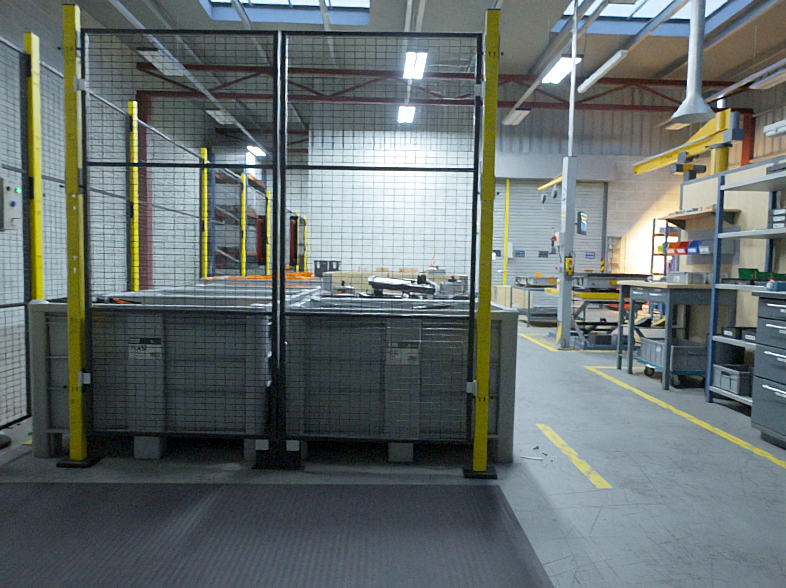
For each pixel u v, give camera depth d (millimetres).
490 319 2598
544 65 12348
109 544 1934
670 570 1846
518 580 1762
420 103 12418
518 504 2337
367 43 11313
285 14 10385
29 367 2948
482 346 2605
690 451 3066
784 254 4065
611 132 13875
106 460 2754
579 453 2997
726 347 4279
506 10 9739
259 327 2747
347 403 2813
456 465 2780
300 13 10393
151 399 2758
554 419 3661
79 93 2596
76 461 2660
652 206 13869
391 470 2695
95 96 3570
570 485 2552
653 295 4835
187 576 1747
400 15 10015
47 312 2748
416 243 13724
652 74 12782
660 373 5367
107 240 11022
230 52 11944
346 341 2789
